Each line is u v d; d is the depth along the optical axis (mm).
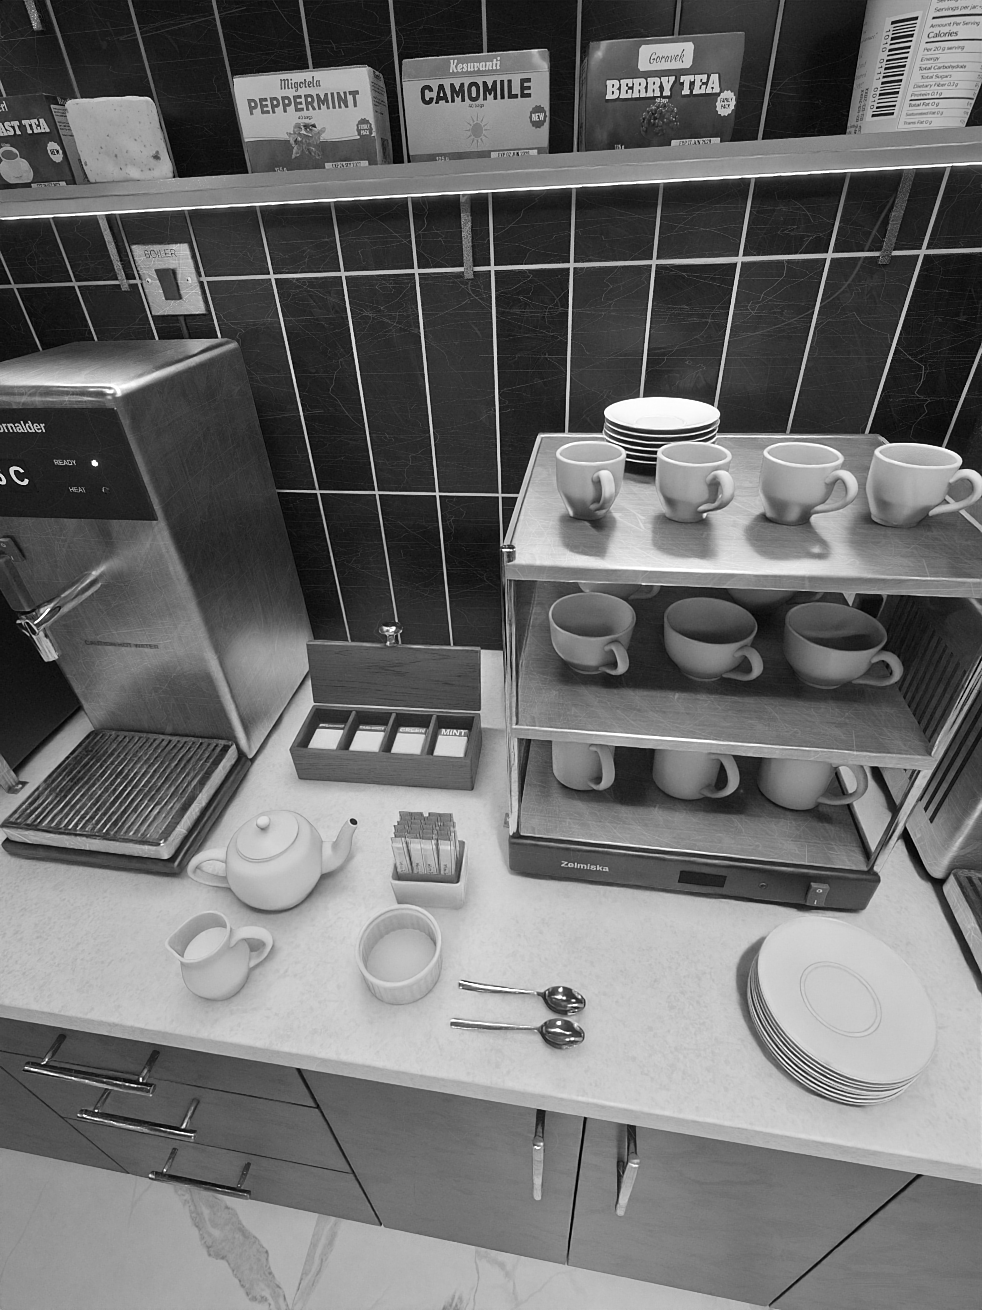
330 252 811
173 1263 1163
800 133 673
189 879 782
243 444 839
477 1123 723
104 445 643
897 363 784
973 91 517
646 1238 890
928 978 646
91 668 848
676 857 691
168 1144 1007
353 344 874
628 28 647
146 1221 1213
